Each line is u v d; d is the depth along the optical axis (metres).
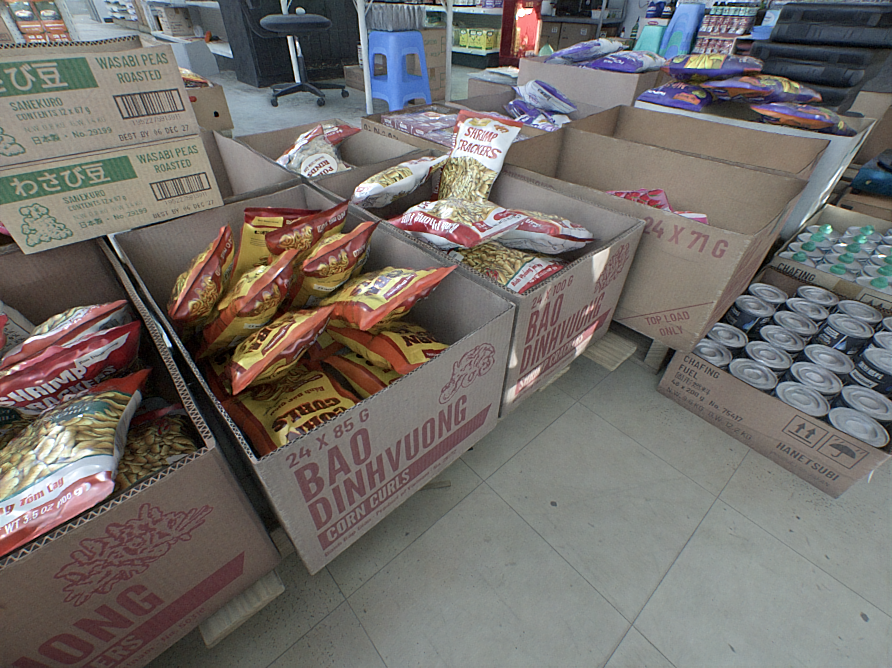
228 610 0.514
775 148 1.171
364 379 0.674
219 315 0.642
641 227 0.748
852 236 1.229
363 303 0.553
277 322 0.590
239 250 0.797
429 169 0.931
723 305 0.849
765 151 1.190
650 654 0.582
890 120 1.682
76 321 0.587
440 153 1.065
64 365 0.466
